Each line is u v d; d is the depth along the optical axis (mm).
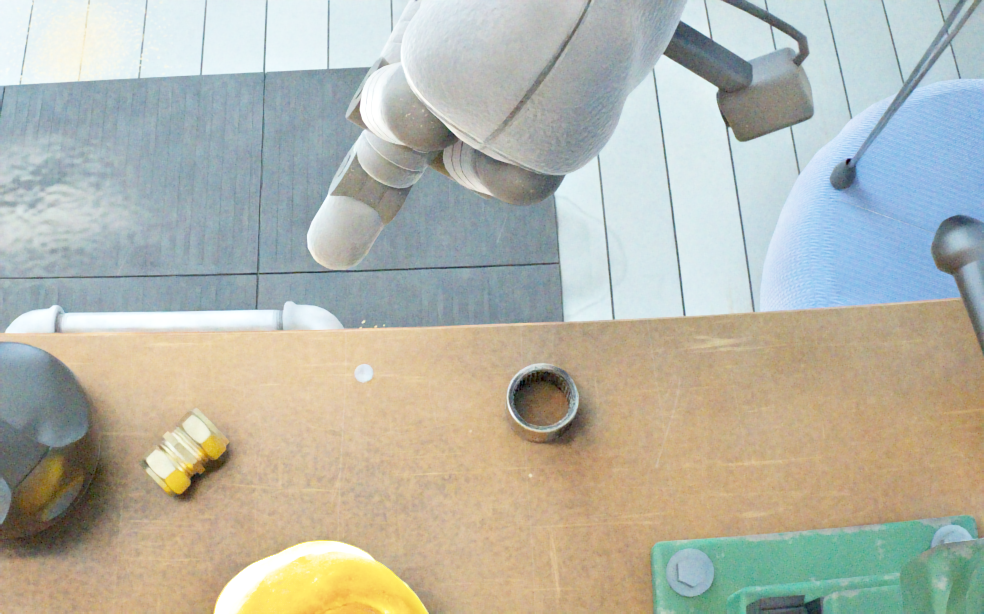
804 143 1534
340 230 441
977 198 1278
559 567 501
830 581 443
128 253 1564
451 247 1518
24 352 531
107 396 562
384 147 430
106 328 676
